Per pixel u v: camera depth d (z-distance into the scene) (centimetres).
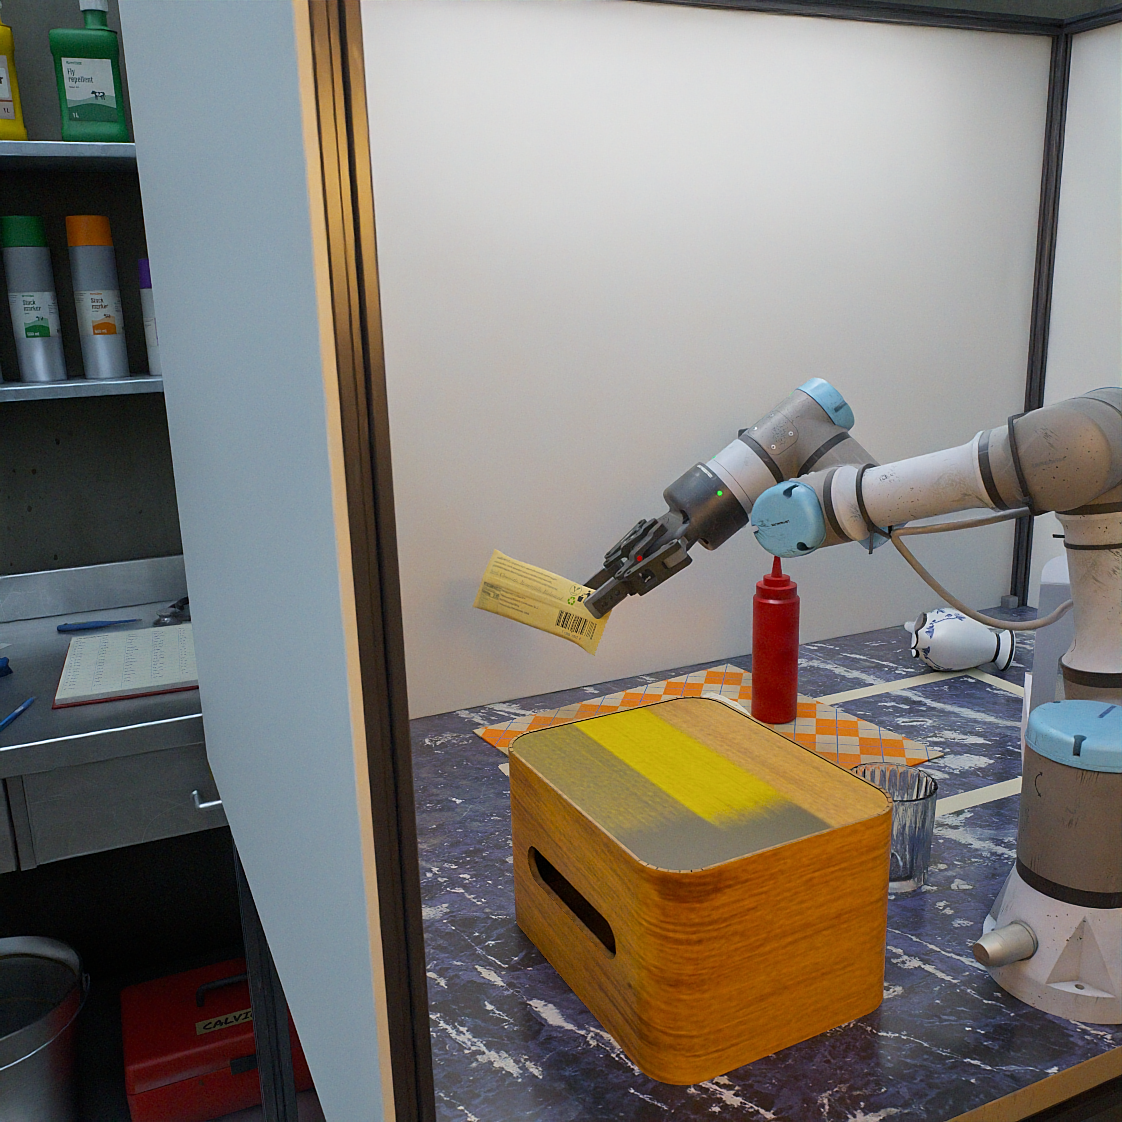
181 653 157.5
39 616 182.2
